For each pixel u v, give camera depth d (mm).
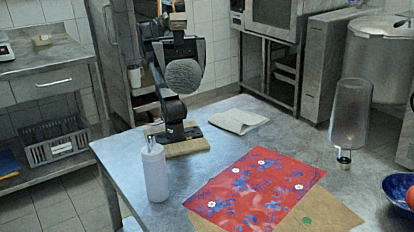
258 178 1071
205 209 968
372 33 2330
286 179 1060
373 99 2474
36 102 2824
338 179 1062
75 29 2785
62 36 2644
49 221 2262
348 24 2603
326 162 1137
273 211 946
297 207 958
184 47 938
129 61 3107
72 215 2296
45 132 2725
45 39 2425
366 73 2440
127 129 2865
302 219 920
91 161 2477
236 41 3652
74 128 2880
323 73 2779
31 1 2571
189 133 1286
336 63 2819
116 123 2971
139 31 1259
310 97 2936
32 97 2126
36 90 2123
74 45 2429
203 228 911
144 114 3366
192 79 844
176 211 971
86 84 2265
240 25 3348
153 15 2650
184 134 1270
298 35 2821
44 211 2345
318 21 2657
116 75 2658
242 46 3604
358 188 1024
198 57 902
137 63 3065
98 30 2704
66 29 2752
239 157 1180
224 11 3447
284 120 1389
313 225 903
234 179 1072
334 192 1012
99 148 1271
